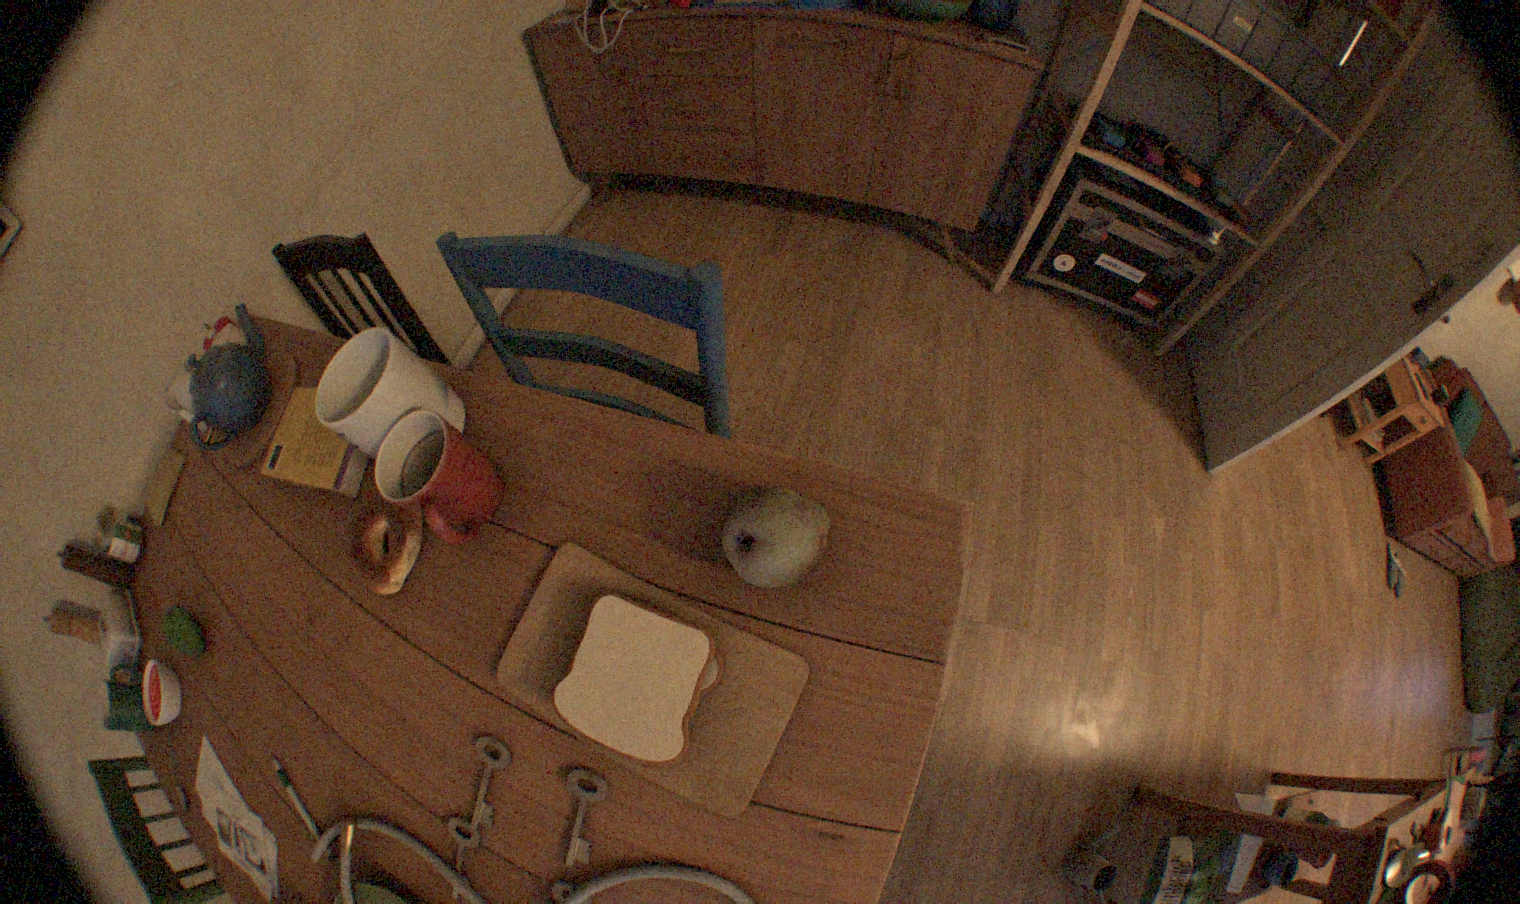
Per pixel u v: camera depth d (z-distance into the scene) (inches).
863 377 51.28
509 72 40.00
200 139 11.51
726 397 19.59
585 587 13.07
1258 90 24.91
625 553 13.85
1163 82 32.68
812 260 59.48
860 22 31.80
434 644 12.33
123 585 10.32
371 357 13.11
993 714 35.77
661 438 15.53
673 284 14.56
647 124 49.30
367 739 10.56
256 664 11.01
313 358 18.04
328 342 18.46
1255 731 30.02
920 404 49.77
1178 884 17.51
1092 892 25.68
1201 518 42.80
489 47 35.05
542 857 9.55
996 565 41.96
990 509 44.46
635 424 15.77
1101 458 46.67
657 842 10.06
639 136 51.28
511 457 15.28
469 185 42.97
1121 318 56.45
